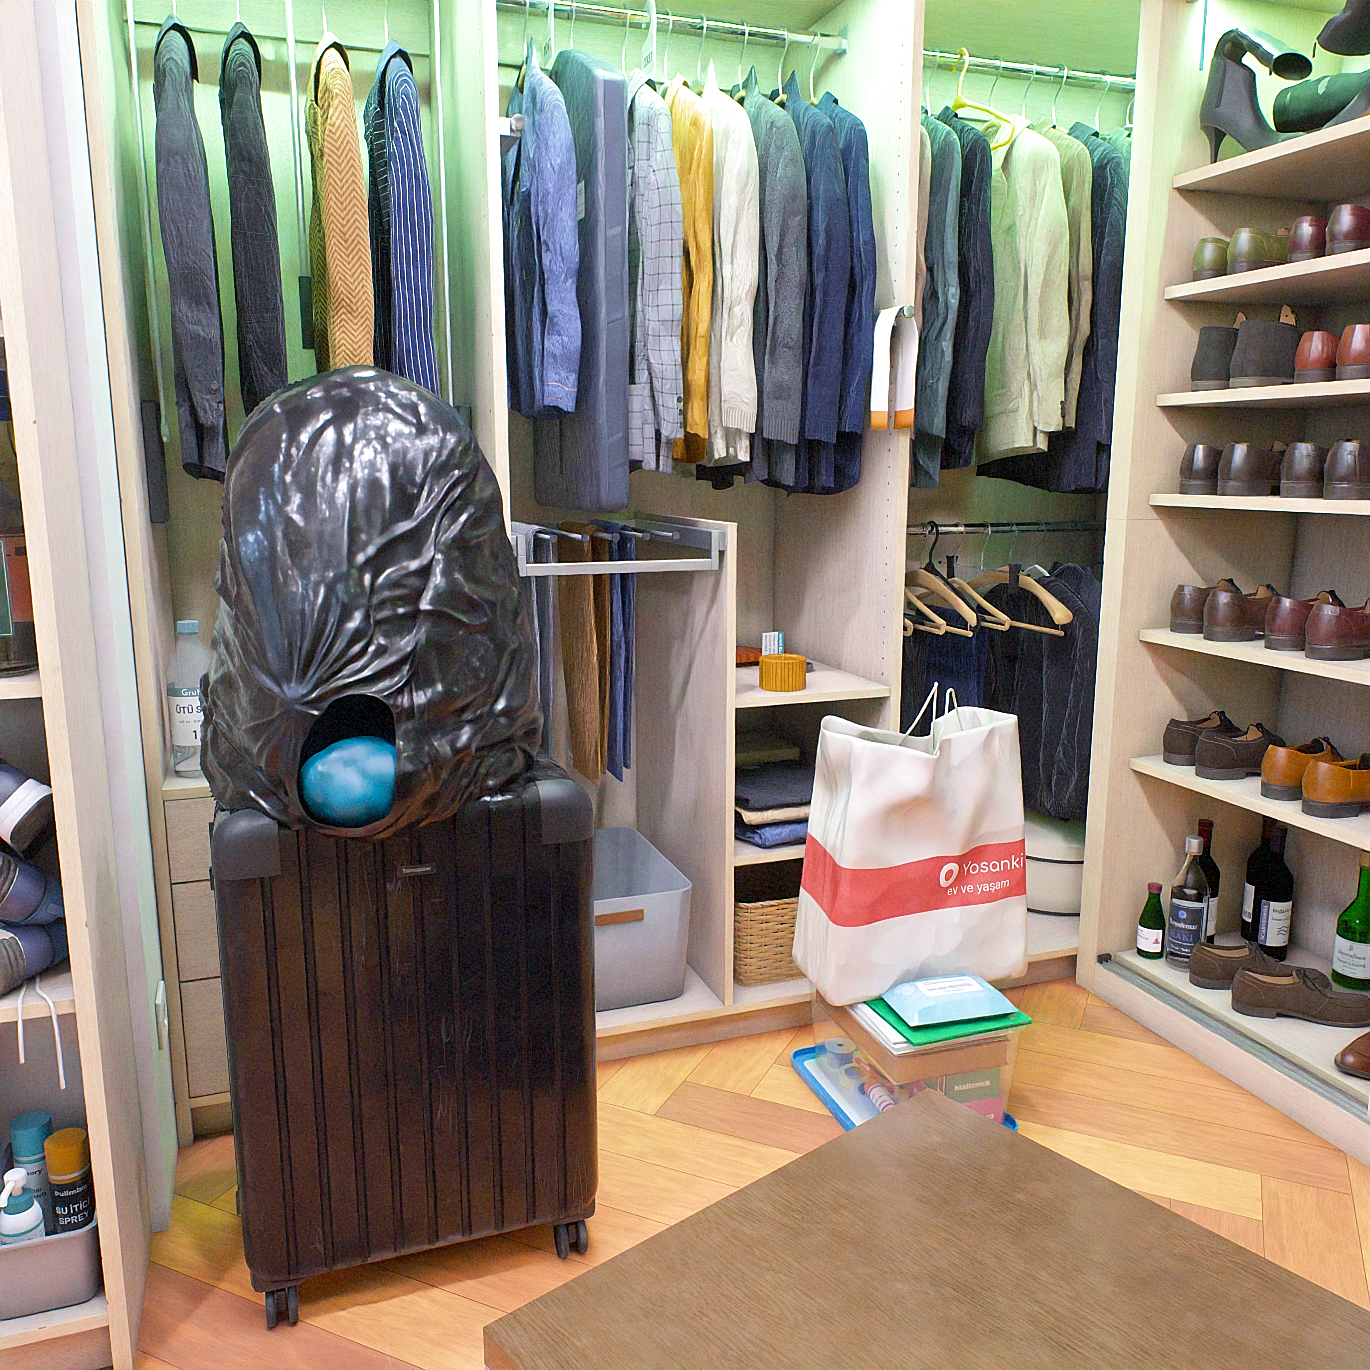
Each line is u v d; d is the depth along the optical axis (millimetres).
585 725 2337
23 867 1423
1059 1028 2430
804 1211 1139
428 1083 1587
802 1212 1137
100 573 1602
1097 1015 2487
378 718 1552
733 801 2263
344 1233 1576
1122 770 2505
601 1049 2290
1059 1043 2367
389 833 1428
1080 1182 1185
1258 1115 2106
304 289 2077
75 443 1558
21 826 1367
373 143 2064
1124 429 2380
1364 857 2377
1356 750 2448
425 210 1908
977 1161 1220
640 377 2139
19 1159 1581
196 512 2372
